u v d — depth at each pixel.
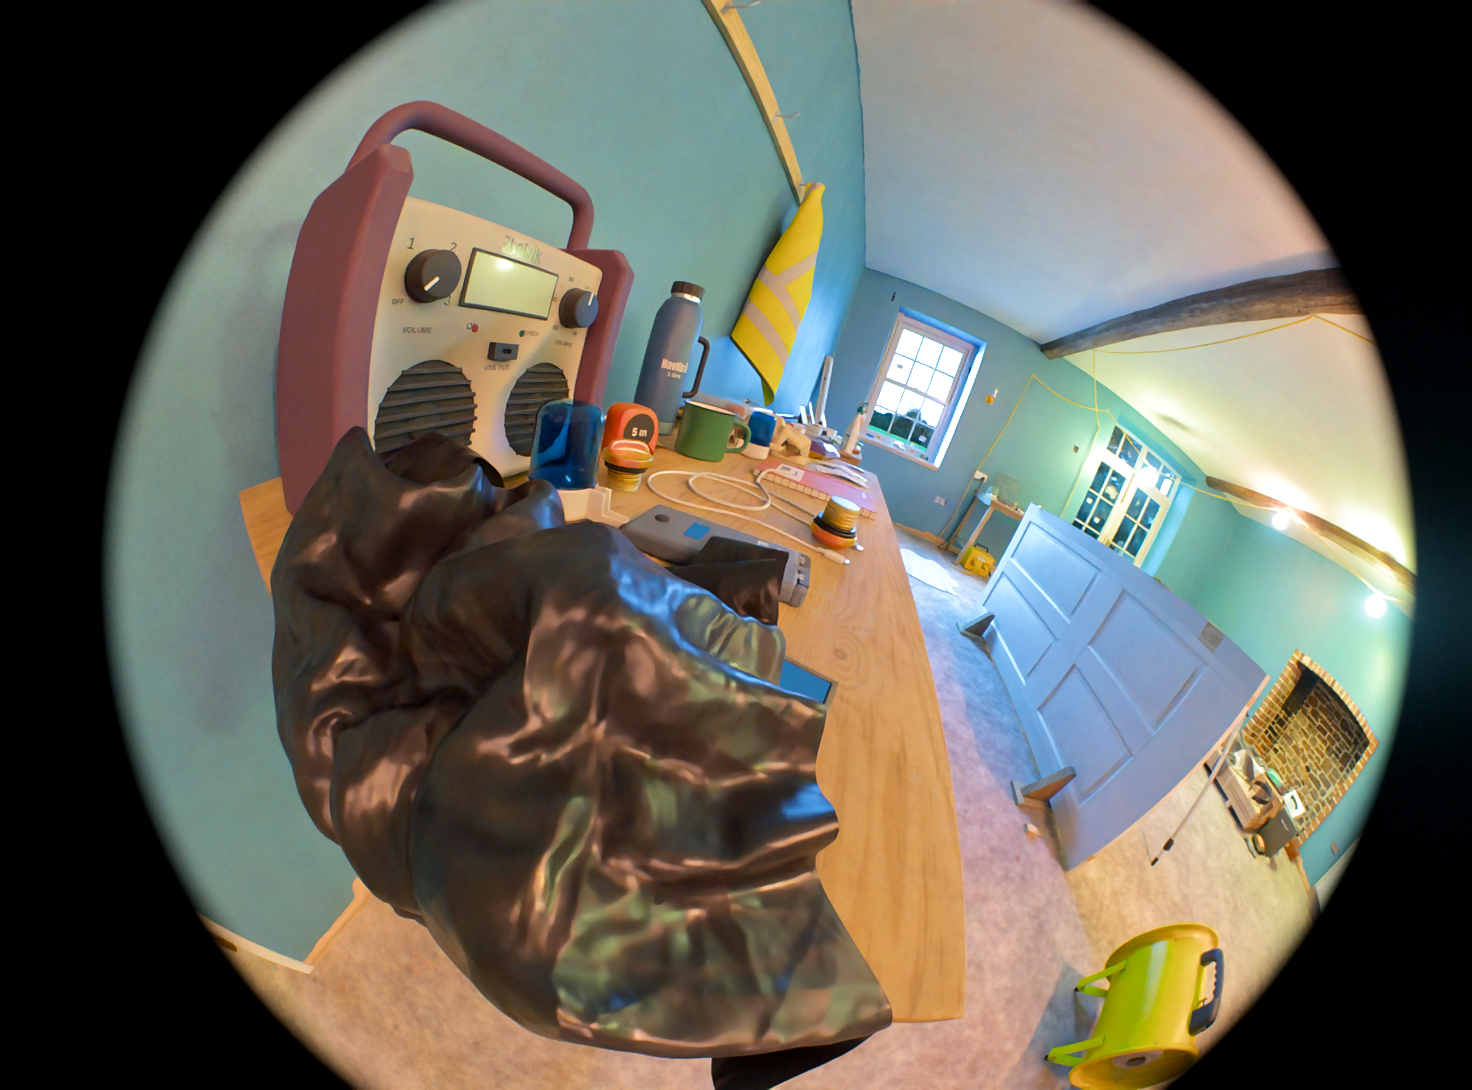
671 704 0.102
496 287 0.167
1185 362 1.388
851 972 0.070
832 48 0.438
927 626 2.162
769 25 0.247
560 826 0.071
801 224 0.941
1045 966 0.473
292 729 0.059
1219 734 0.466
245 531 0.138
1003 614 2.088
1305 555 1.235
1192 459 2.652
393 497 0.109
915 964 0.076
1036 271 1.770
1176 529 3.098
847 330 3.536
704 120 0.417
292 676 0.078
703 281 0.812
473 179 0.200
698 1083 0.245
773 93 0.482
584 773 0.091
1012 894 0.718
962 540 4.080
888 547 0.474
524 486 0.171
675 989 0.057
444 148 0.136
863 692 0.205
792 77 0.469
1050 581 1.697
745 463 0.655
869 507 0.597
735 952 0.072
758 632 0.172
